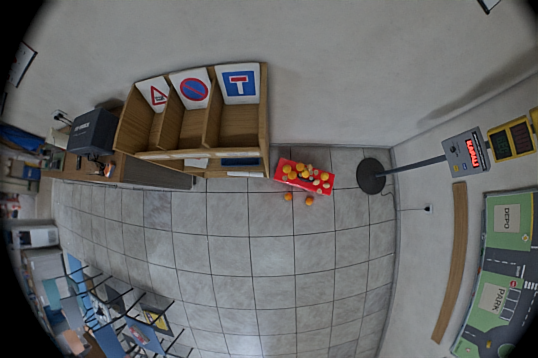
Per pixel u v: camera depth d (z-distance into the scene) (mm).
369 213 1387
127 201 1147
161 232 1147
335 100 718
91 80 280
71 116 381
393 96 635
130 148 432
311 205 1352
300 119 926
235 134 589
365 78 538
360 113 837
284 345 1002
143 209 1163
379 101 695
